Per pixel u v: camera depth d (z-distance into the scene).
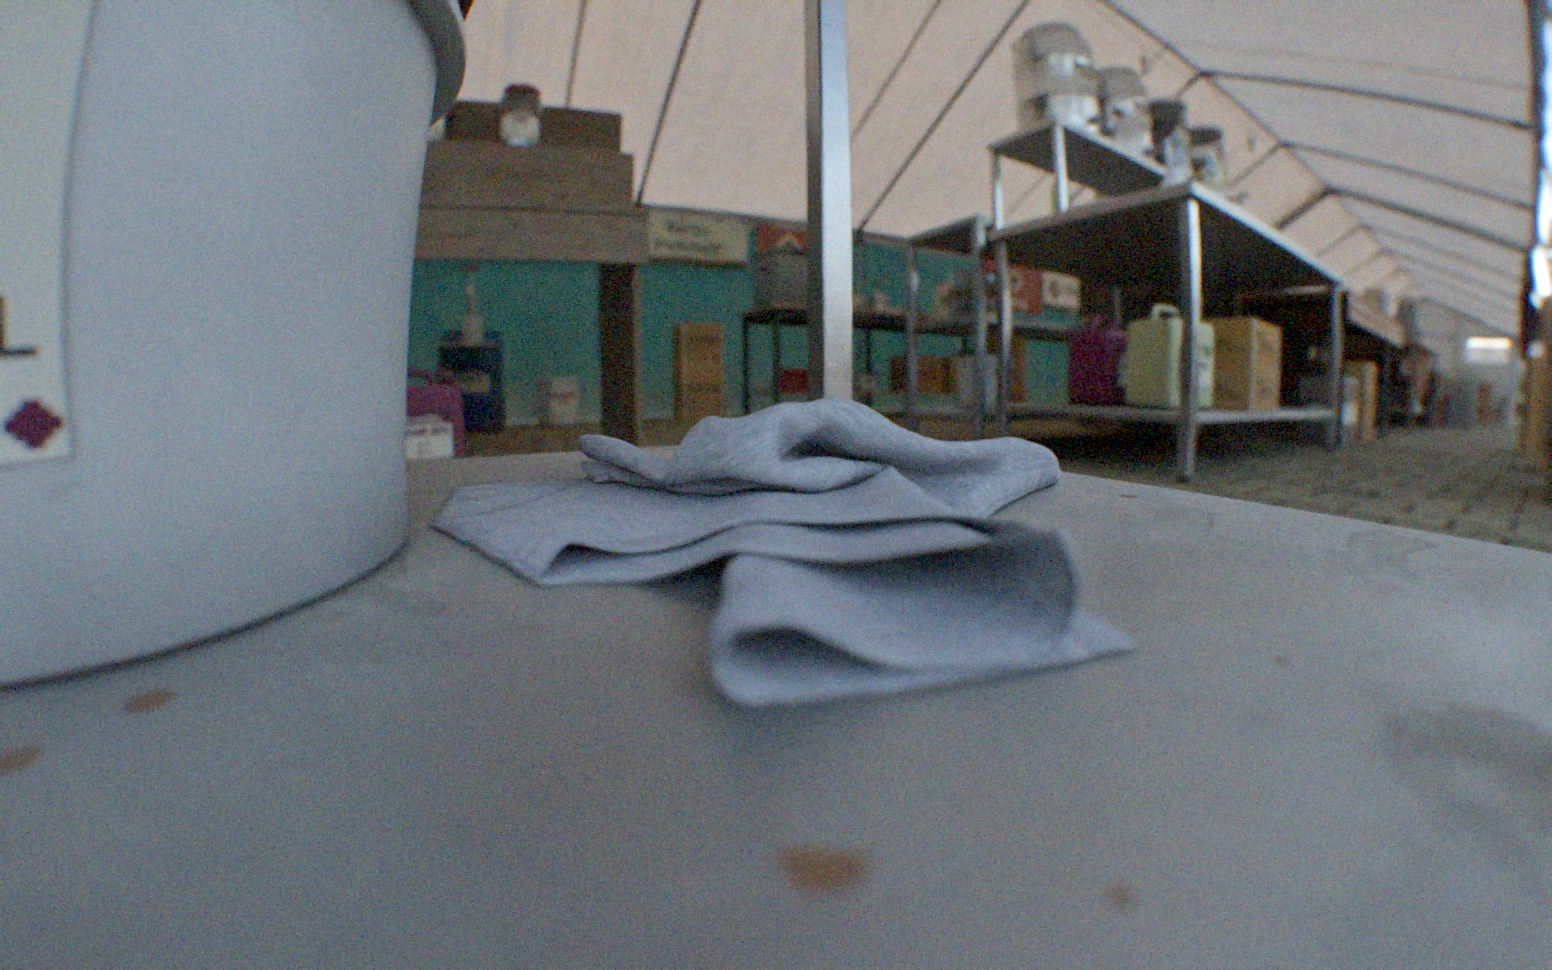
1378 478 1.319
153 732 0.066
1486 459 1.723
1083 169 1.886
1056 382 6.481
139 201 0.076
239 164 0.094
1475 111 2.042
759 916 0.052
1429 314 9.779
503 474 0.366
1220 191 2.148
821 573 0.140
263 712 0.079
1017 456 0.300
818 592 0.121
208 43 0.079
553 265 3.958
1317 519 0.206
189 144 0.082
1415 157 3.091
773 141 3.833
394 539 0.172
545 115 1.727
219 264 0.095
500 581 0.157
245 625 0.108
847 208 0.566
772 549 0.144
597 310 4.148
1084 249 1.861
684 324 3.910
